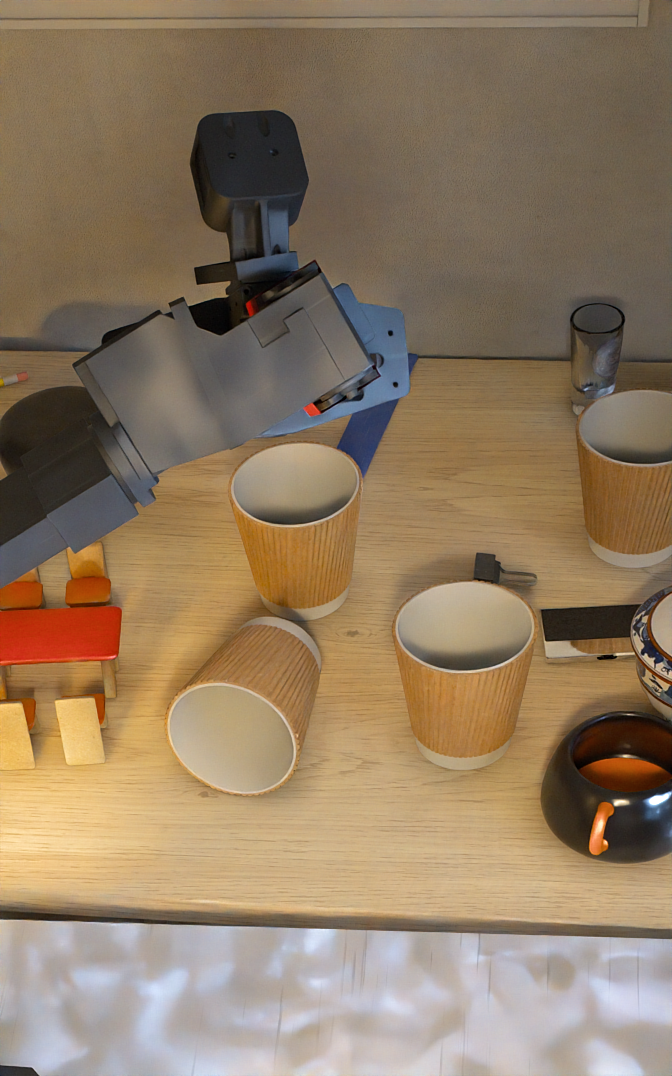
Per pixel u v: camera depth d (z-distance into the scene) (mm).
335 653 1617
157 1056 1333
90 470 890
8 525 899
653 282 1797
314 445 1599
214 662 1490
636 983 1342
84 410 1735
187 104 1726
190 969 1377
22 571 909
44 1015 1361
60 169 1789
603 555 1658
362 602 1653
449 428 1787
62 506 887
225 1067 1323
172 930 1399
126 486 893
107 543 1722
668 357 1854
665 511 1602
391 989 1354
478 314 1846
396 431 1789
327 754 1548
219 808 1521
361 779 1529
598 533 1641
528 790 1510
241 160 940
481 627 1515
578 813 1433
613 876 1452
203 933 1396
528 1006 1337
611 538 1633
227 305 973
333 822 1504
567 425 1778
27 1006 1367
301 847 1491
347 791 1523
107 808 1529
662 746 1481
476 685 1442
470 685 1441
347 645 1622
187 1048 1335
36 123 1758
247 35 1672
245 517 1557
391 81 1686
